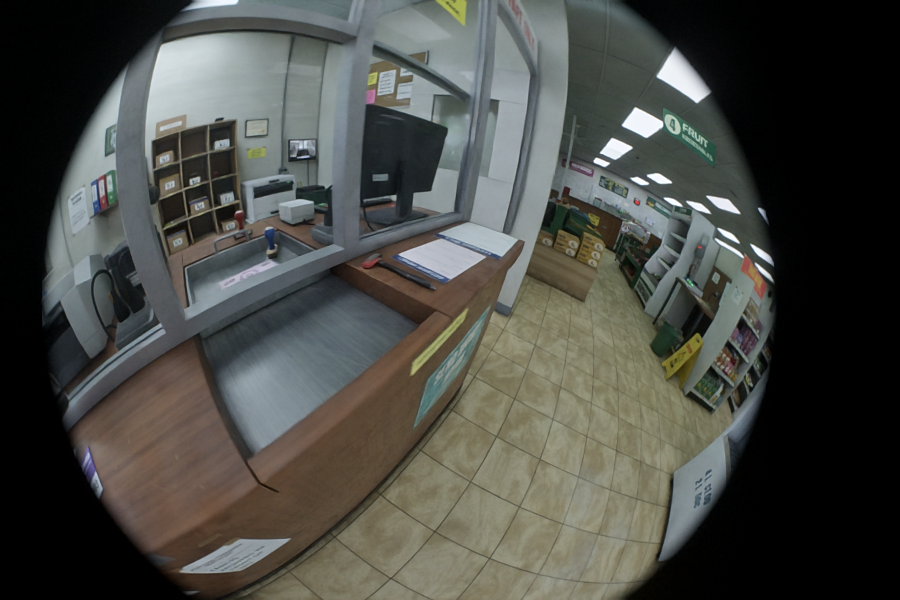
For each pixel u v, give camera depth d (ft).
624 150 10.128
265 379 0.871
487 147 4.685
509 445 3.287
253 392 0.802
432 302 1.209
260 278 1.064
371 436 1.240
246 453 0.519
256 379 0.859
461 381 3.736
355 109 0.960
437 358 1.619
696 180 4.617
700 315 3.314
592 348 5.485
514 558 1.554
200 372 0.642
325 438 0.598
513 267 5.723
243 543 0.499
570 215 8.196
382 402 0.844
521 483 2.664
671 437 2.416
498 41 2.777
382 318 1.317
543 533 1.817
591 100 6.070
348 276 1.532
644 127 4.937
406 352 0.908
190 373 0.620
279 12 0.274
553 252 7.916
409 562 1.654
